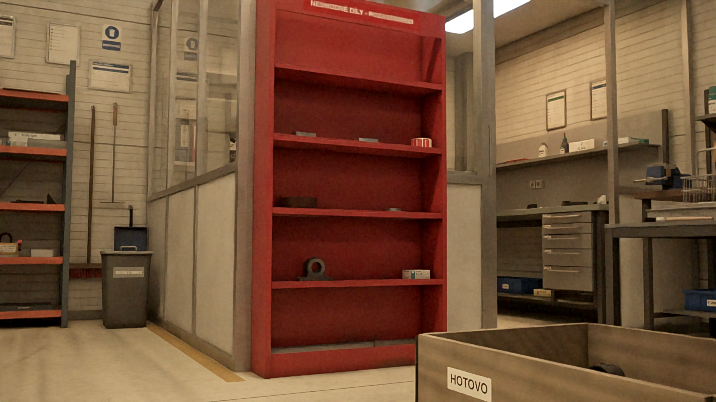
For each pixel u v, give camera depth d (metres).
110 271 4.349
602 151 4.859
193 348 3.542
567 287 4.415
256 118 2.944
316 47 3.135
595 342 1.857
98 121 5.025
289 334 2.992
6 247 4.372
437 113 3.253
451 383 1.496
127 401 2.312
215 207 3.307
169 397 2.381
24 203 4.312
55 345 3.600
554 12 5.327
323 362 2.863
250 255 2.935
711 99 4.124
